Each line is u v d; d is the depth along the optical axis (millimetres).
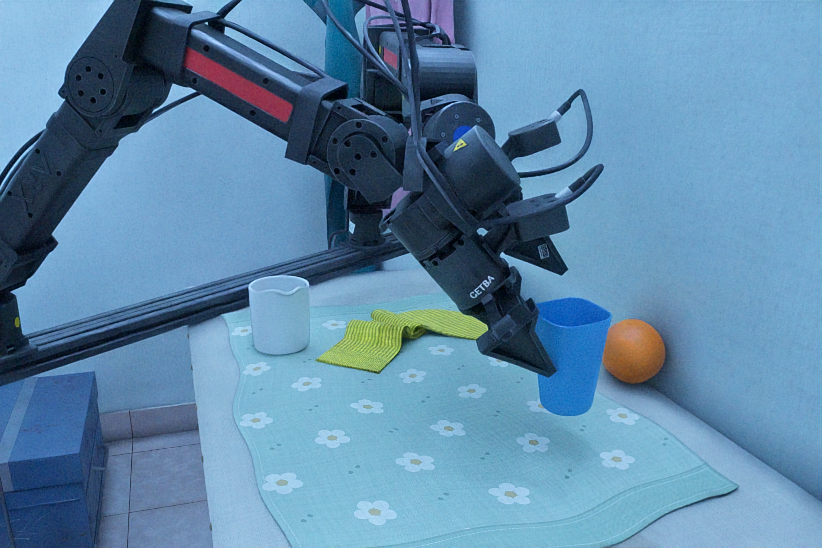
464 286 590
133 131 662
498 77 1128
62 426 1585
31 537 1505
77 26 1753
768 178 630
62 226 1888
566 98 943
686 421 716
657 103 768
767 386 651
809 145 584
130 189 1920
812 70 574
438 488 592
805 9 574
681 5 717
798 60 586
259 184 2038
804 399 610
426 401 744
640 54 788
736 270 678
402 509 562
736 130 662
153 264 2004
